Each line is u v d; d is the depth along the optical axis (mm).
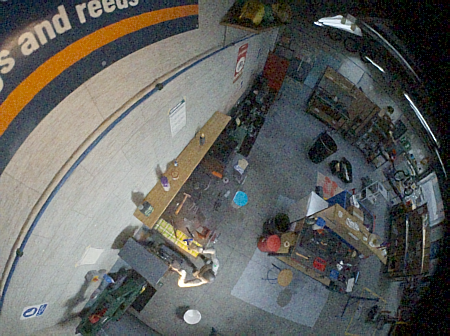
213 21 763
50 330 706
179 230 1953
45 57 248
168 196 1460
